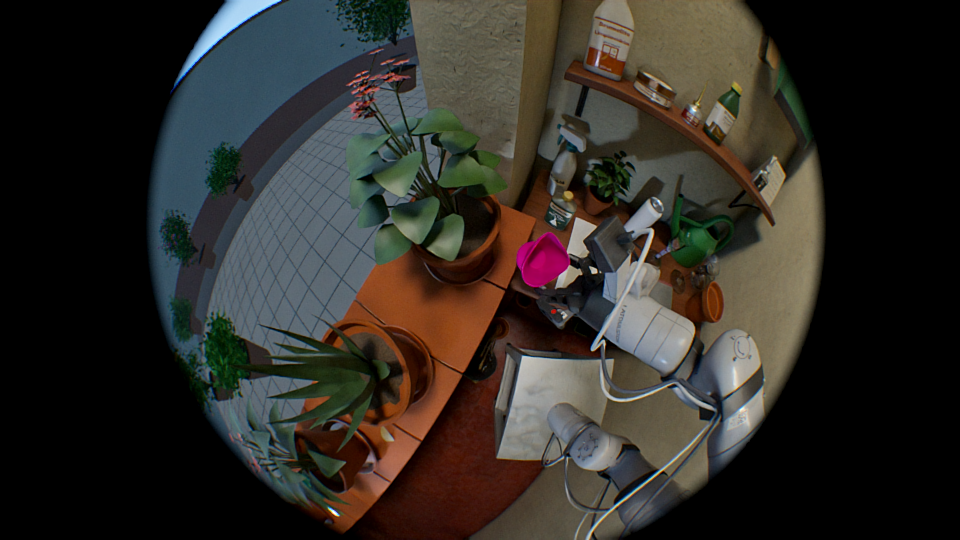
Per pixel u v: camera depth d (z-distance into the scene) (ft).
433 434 2.448
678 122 0.773
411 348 1.117
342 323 0.773
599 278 0.880
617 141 1.631
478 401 2.924
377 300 1.302
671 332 0.405
